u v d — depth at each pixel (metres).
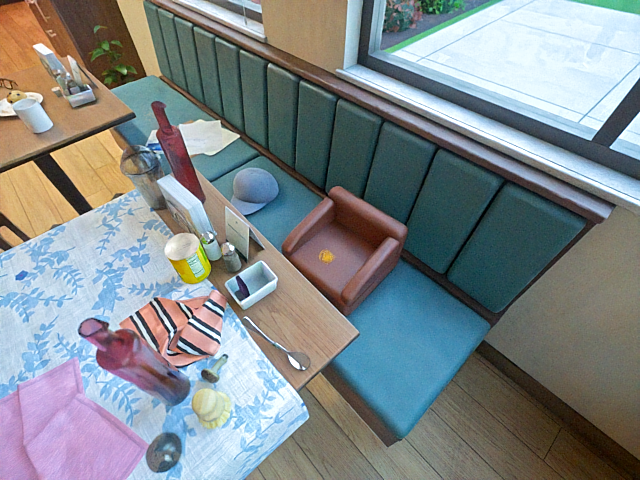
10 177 2.205
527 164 0.799
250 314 0.708
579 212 0.718
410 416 0.830
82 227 0.880
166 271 0.784
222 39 1.442
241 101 1.548
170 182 0.798
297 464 1.149
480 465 1.132
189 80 1.848
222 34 1.421
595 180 0.722
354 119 1.064
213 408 0.526
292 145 1.396
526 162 0.794
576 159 0.769
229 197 1.359
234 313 0.709
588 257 0.825
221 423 0.570
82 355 0.660
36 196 2.076
